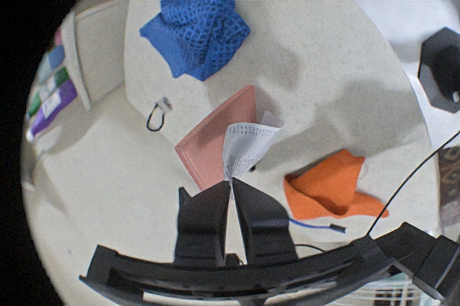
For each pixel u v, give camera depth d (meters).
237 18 0.121
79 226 0.155
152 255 0.292
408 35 0.161
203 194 0.086
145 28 0.143
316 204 0.301
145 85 0.272
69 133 0.176
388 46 0.107
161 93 0.277
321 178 0.274
